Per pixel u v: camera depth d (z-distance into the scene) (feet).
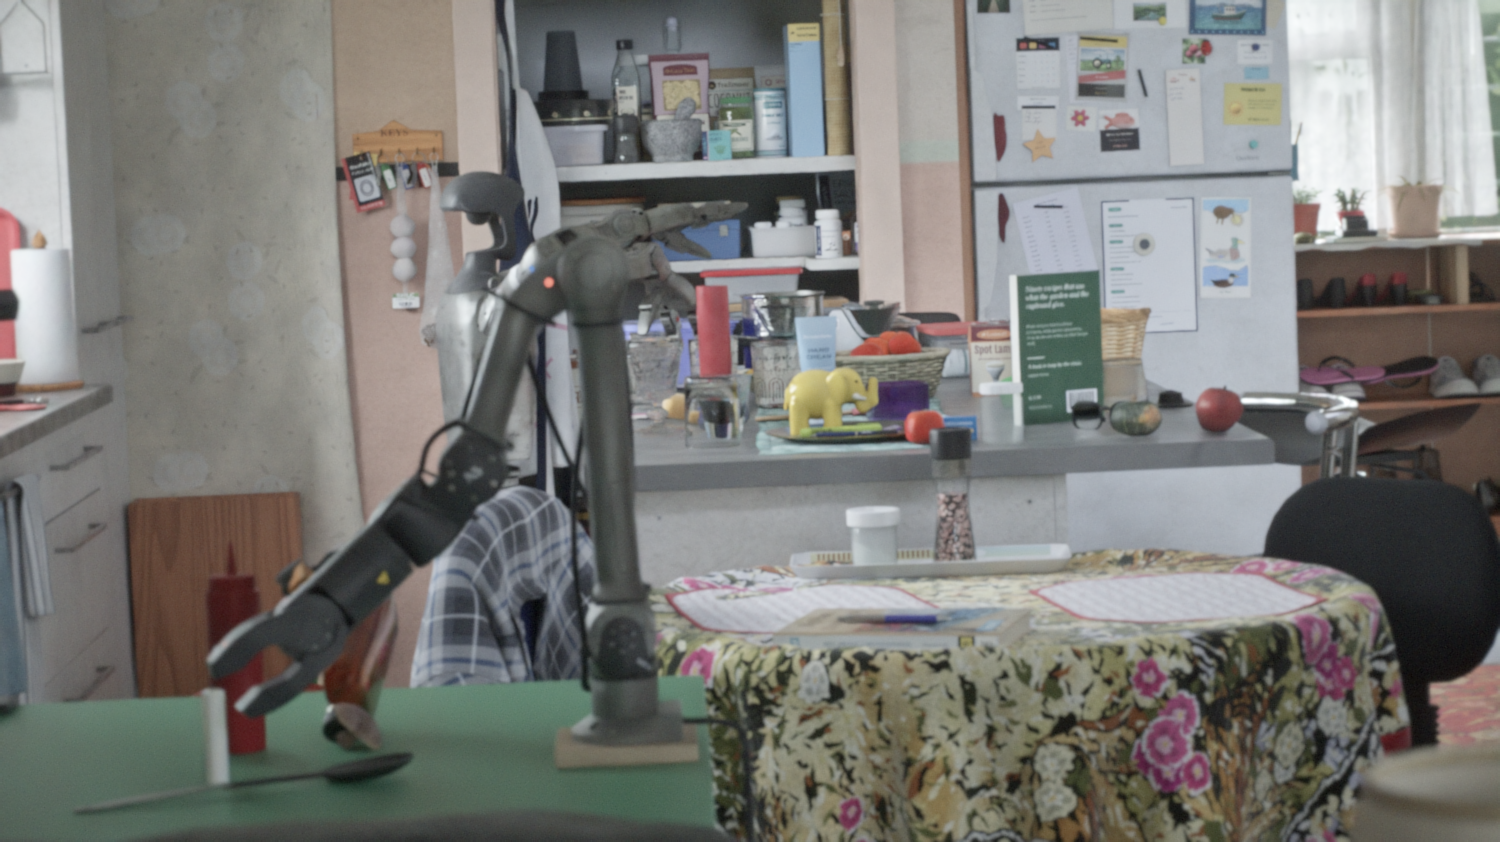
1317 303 35.362
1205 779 13.543
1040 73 25.941
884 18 24.736
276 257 24.765
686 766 11.193
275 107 24.673
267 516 24.470
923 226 24.921
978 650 13.463
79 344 22.903
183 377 24.859
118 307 24.664
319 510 24.851
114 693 22.921
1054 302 17.943
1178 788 13.524
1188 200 26.047
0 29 22.491
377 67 24.715
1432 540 15.567
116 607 23.989
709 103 26.869
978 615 14.174
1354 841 6.039
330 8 24.648
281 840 7.734
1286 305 26.134
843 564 16.405
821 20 27.398
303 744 11.894
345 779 11.103
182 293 24.816
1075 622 14.446
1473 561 15.390
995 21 25.903
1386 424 21.099
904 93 24.843
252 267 24.743
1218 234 26.075
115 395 24.352
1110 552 16.302
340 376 24.780
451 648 14.336
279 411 24.948
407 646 25.041
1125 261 26.069
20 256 22.298
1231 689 13.681
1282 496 26.245
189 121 24.721
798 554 16.515
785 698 13.634
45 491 20.612
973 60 25.852
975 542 16.755
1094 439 16.976
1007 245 26.035
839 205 27.027
